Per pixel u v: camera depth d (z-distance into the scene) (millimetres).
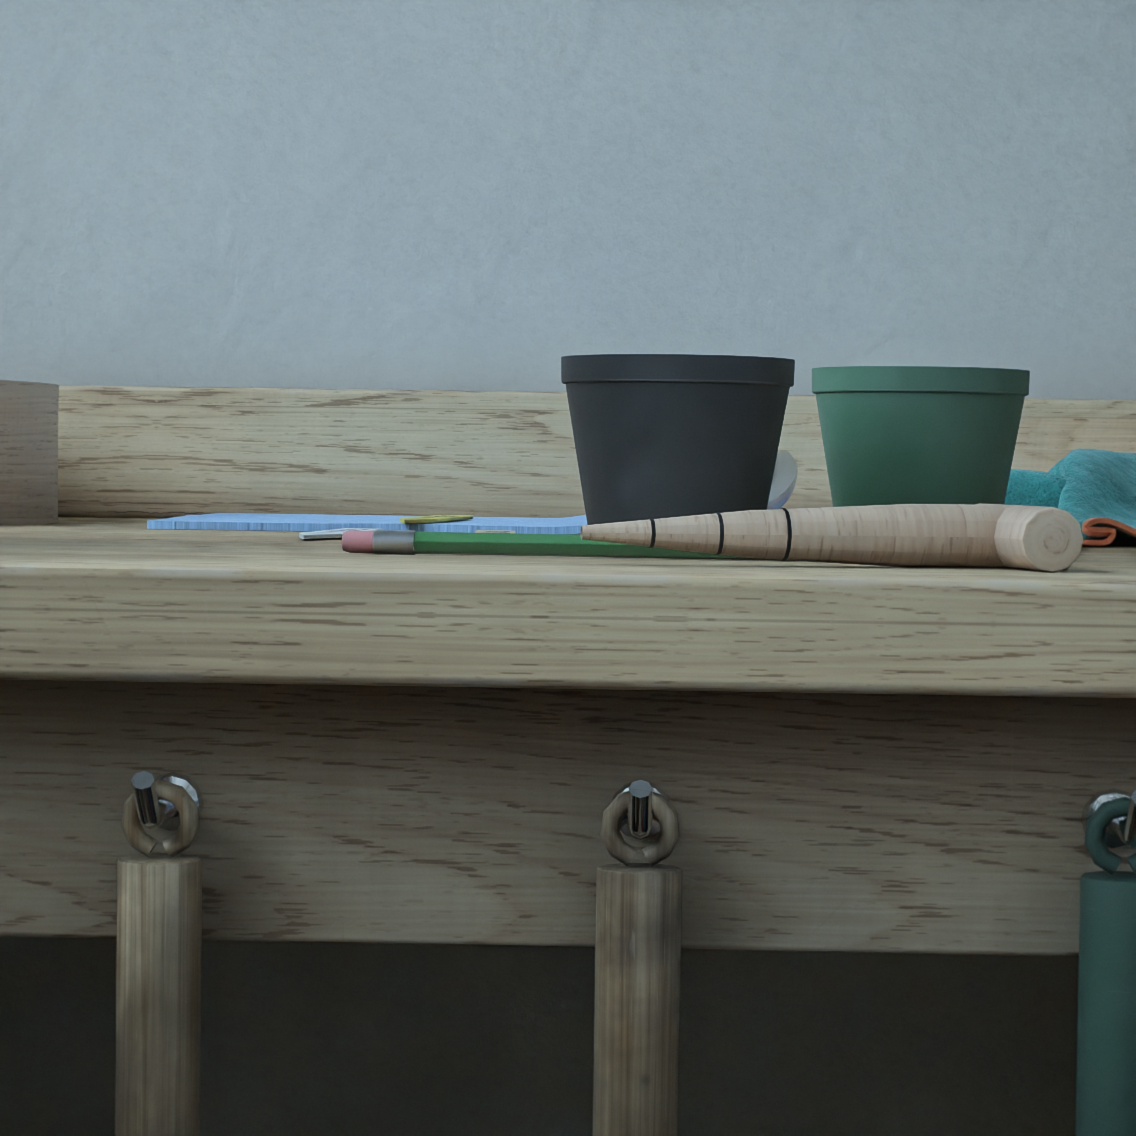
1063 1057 1451
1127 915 800
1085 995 808
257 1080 1463
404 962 1459
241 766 839
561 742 836
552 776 836
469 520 1293
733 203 1441
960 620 787
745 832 835
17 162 1450
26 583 794
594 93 1441
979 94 1435
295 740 838
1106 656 787
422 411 1427
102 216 1450
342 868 839
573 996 1457
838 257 1440
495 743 836
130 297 1451
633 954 804
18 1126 1467
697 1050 1456
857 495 1054
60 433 1432
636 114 1441
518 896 838
